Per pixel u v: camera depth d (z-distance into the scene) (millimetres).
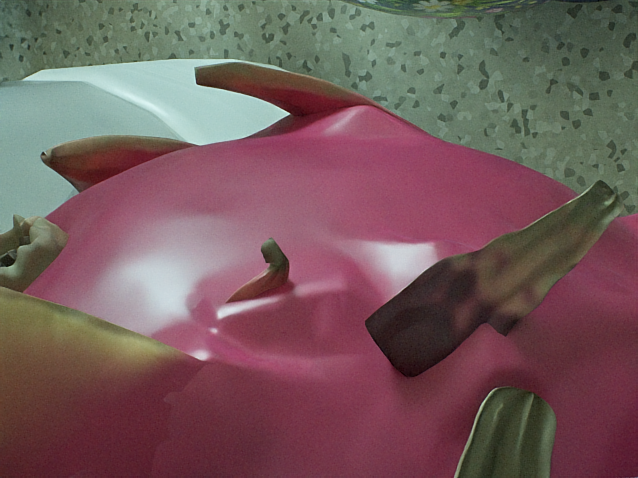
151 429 103
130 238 120
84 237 125
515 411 96
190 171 129
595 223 118
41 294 120
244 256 116
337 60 394
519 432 95
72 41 452
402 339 106
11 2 466
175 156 135
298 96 140
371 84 389
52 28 457
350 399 106
